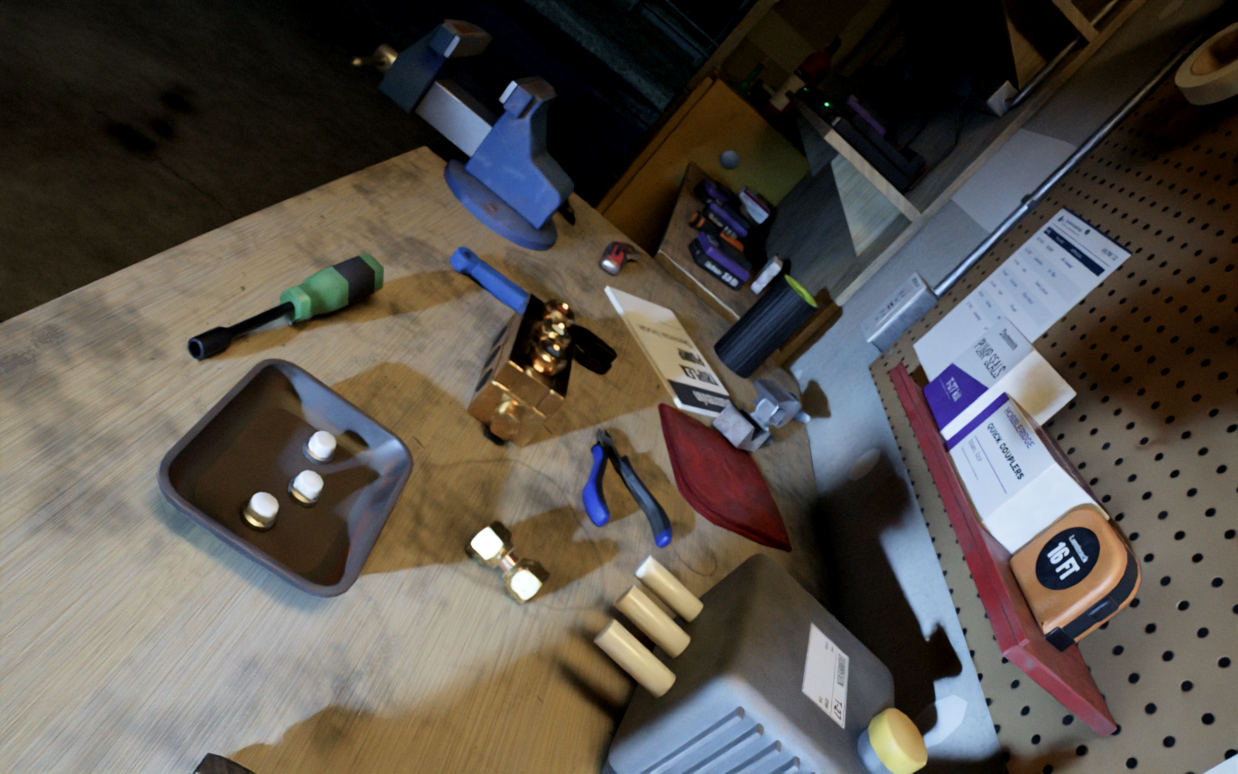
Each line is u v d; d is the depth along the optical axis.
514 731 0.422
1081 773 0.426
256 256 0.570
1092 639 0.485
